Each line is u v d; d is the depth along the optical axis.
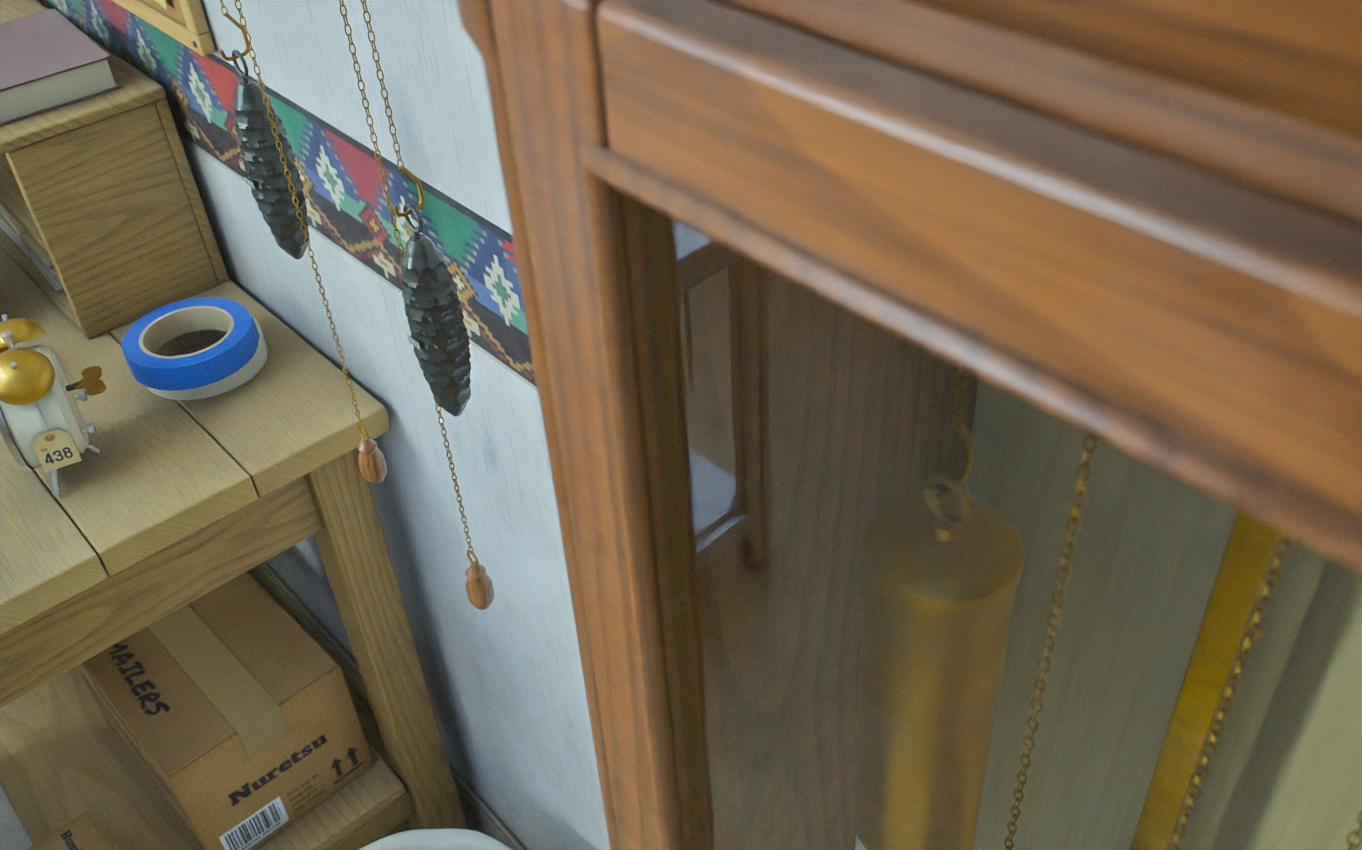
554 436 0.353
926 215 0.182
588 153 0.239
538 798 1.360
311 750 1.388
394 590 1.277
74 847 1.291
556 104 0.244
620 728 0.382
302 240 0.839
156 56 1.161
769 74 0.195
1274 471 0.157
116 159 1.156
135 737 1.336
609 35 0.221
